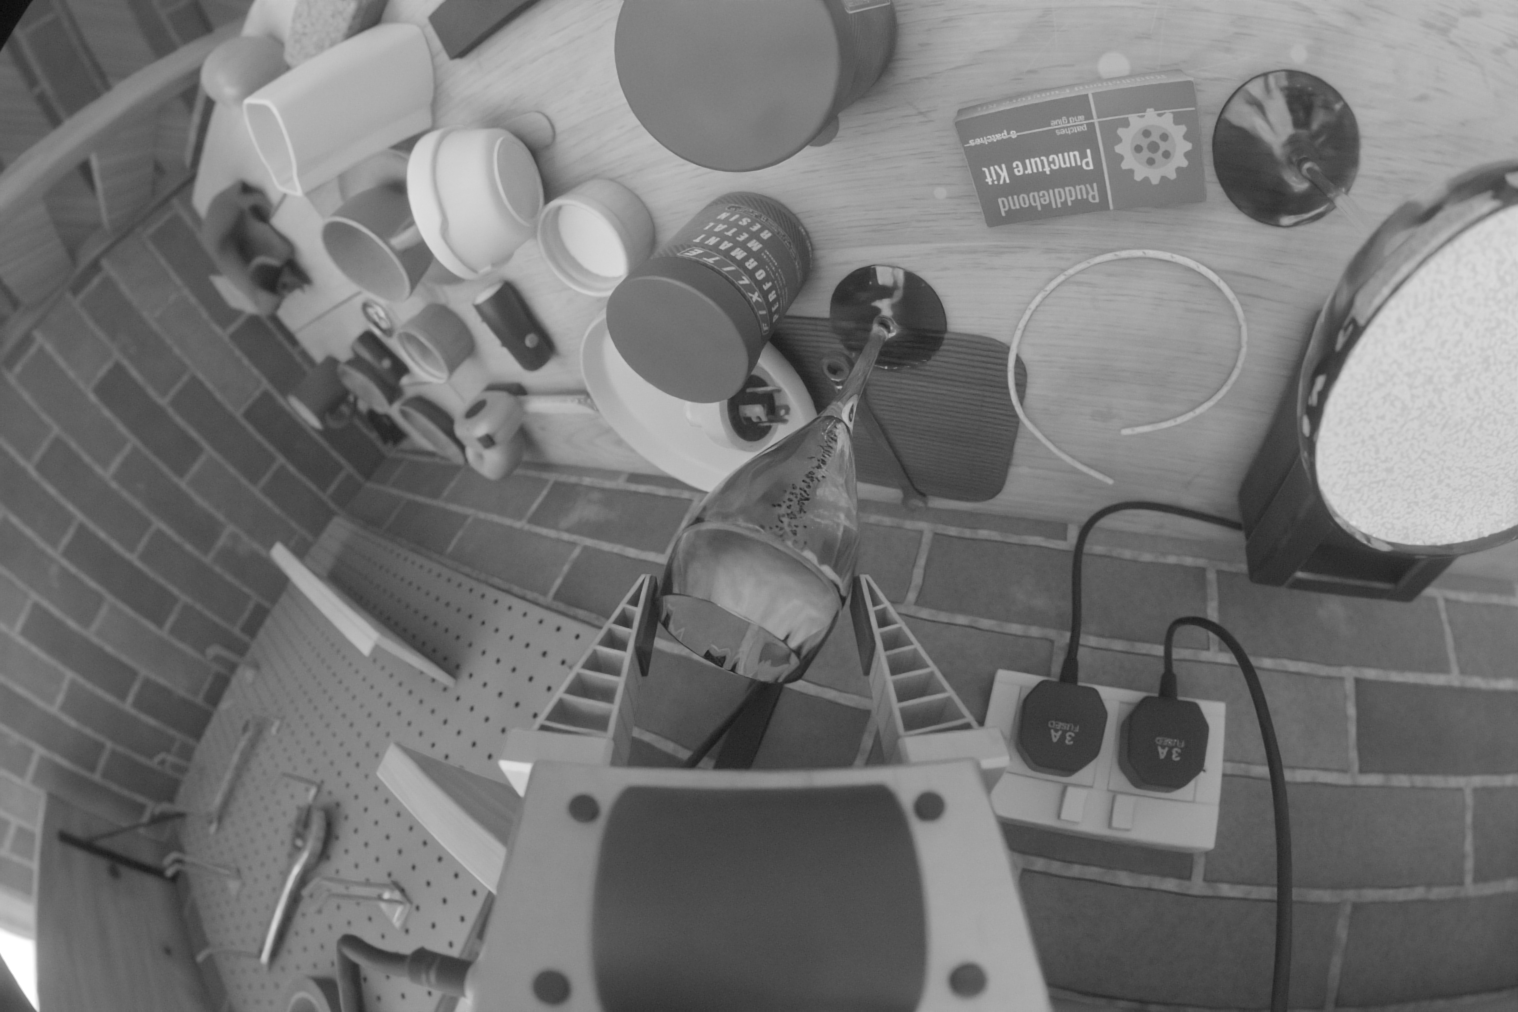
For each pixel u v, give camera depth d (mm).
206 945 286
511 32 199
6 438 230
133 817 371
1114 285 216
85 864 219
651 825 66
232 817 386
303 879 317
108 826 311
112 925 191
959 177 208
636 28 118
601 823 81
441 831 180
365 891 302
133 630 430
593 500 560
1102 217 193
